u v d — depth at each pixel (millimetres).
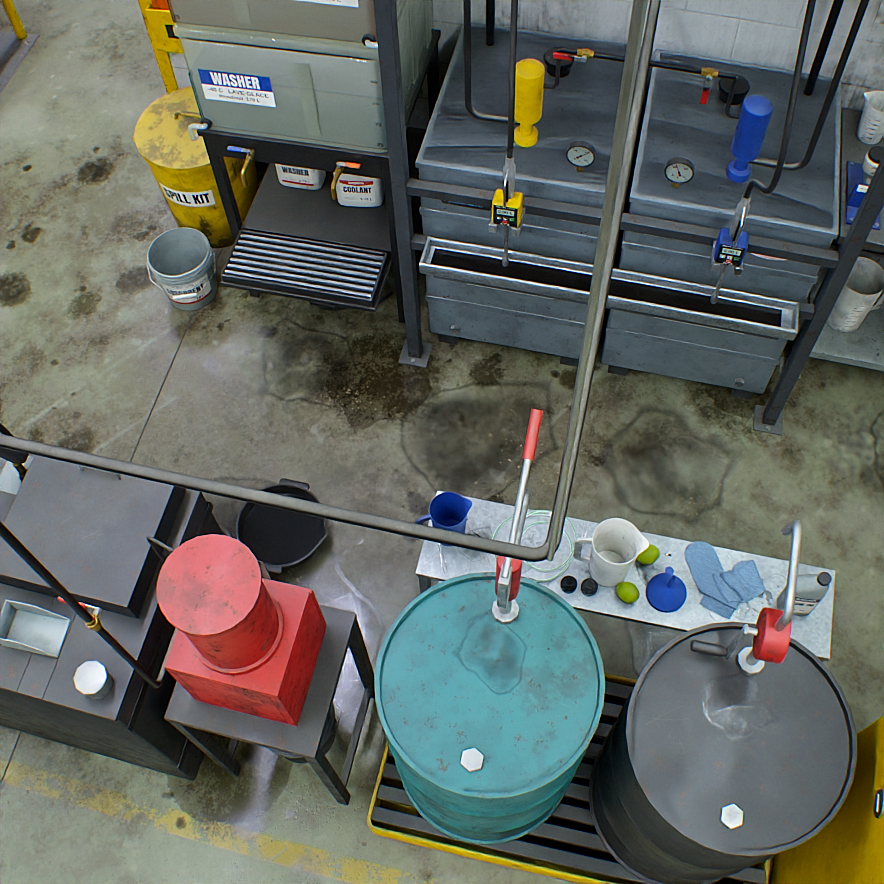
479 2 3619
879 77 3453
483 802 2451
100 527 2719
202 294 4288
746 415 4006
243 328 4299
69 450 1295
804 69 3513
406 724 2453
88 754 3434
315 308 4336
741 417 4002
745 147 3068
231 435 4043
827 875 2611
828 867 2618
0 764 3421
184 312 4353
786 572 2937
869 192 2832
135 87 5085
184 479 1268
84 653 2656
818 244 3165
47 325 4350
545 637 2549
